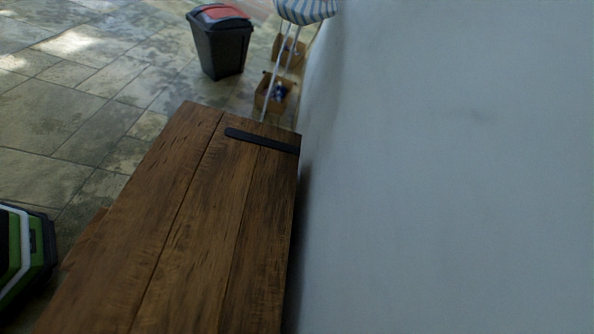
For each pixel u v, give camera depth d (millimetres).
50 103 732
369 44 443
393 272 202
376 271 229
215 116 541
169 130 454
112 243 291
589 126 86
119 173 741
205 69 1235
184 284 312
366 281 240
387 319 186
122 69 1001
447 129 185
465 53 179
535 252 96
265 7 2457
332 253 356
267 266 395
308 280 424
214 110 550
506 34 140
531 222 102
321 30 1465
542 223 96
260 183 497
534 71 117
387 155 280
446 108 191
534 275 93
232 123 556
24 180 568
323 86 822
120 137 815
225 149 502
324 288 342
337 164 457
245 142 542
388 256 218
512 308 97
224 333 297
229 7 1037
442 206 169
